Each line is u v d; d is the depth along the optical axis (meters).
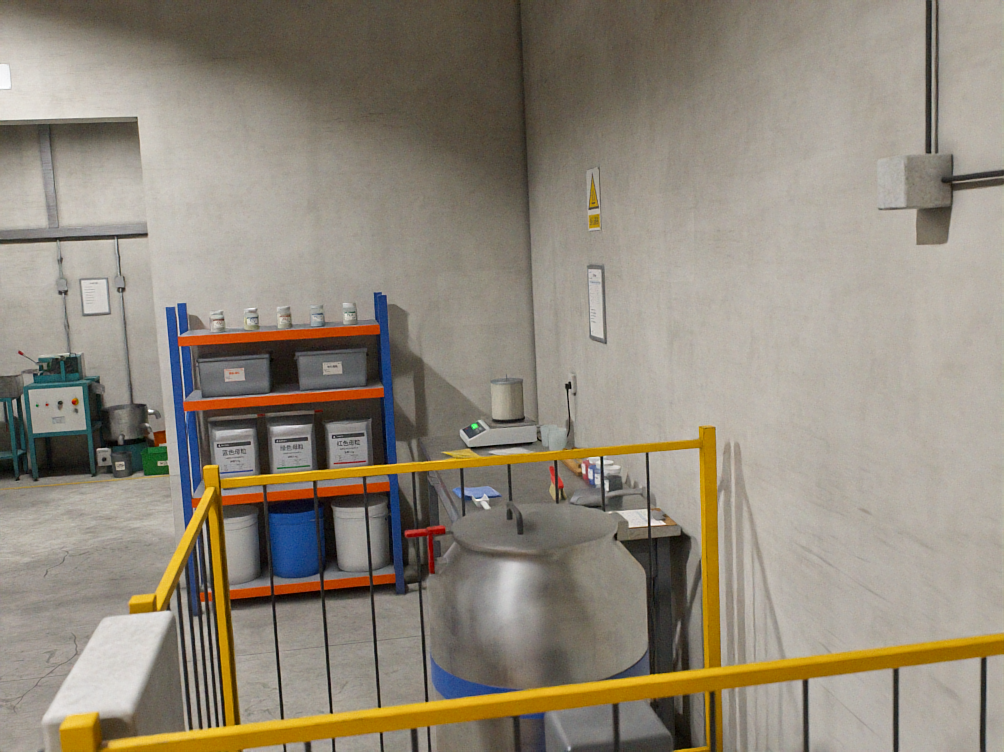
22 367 9.195
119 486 8.369
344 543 5.423
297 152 5.521
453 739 2.071
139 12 5.310
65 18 5.254
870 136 2.182
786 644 2.775
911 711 2.177
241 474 5.323
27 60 5.246
